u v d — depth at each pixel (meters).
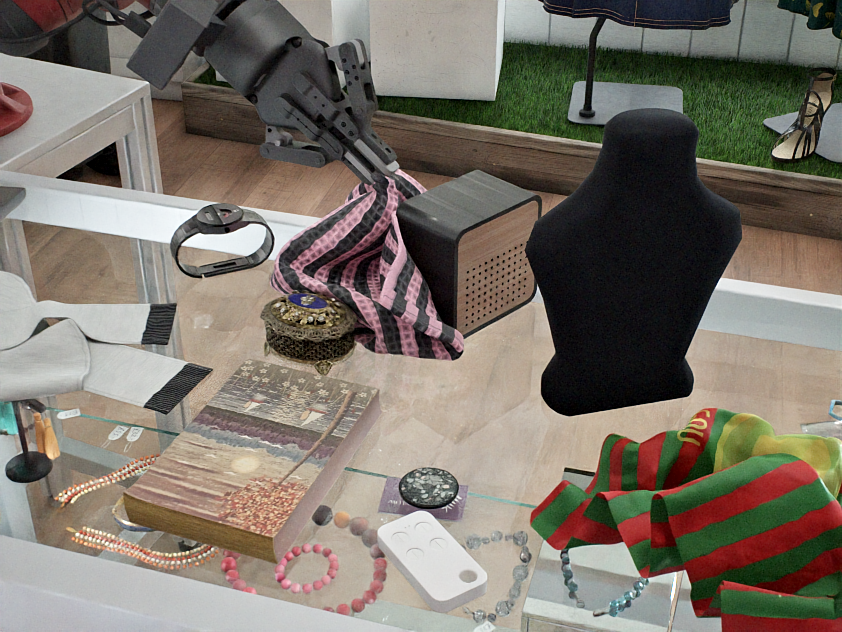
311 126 0.980
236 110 3.416
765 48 3.581
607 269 0.828
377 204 0.978
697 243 0.837
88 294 2.766
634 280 0.840
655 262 0.836
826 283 2.809
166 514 0.776
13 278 1.053
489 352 2.569
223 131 3.468
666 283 0.849
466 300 0.958
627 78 3.507
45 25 0.955
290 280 0.974
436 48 3.274
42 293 2.769
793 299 1.029
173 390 0.914
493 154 3.198
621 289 0.841
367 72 0.972
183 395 0.909
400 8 3.227
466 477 2.226
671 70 3.546
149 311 1.008
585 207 0.808
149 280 1.770
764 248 2.948
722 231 0.837
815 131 3.002
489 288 0.973
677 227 0.825
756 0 3.516
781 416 2.383
